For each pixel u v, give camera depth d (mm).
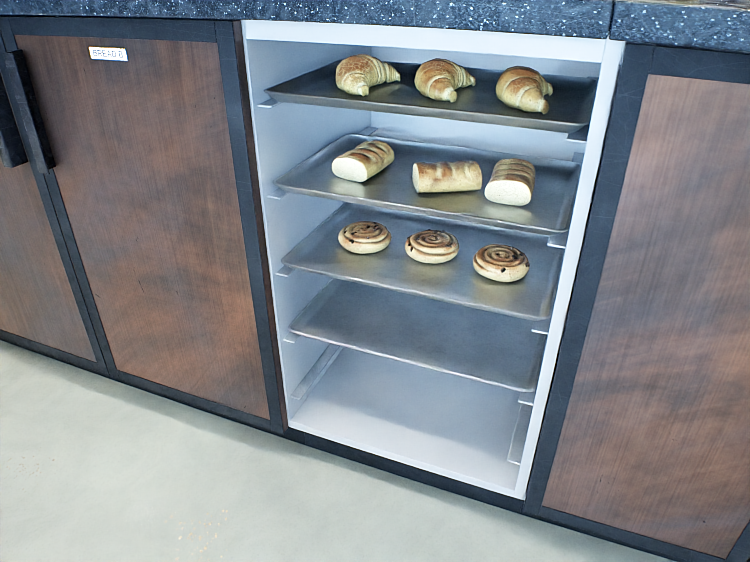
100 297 1101
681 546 848
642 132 580
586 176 648
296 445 1202
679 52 529
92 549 983
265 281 907
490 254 923
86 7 732
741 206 578
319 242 1018
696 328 665
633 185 611
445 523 1038
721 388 691
